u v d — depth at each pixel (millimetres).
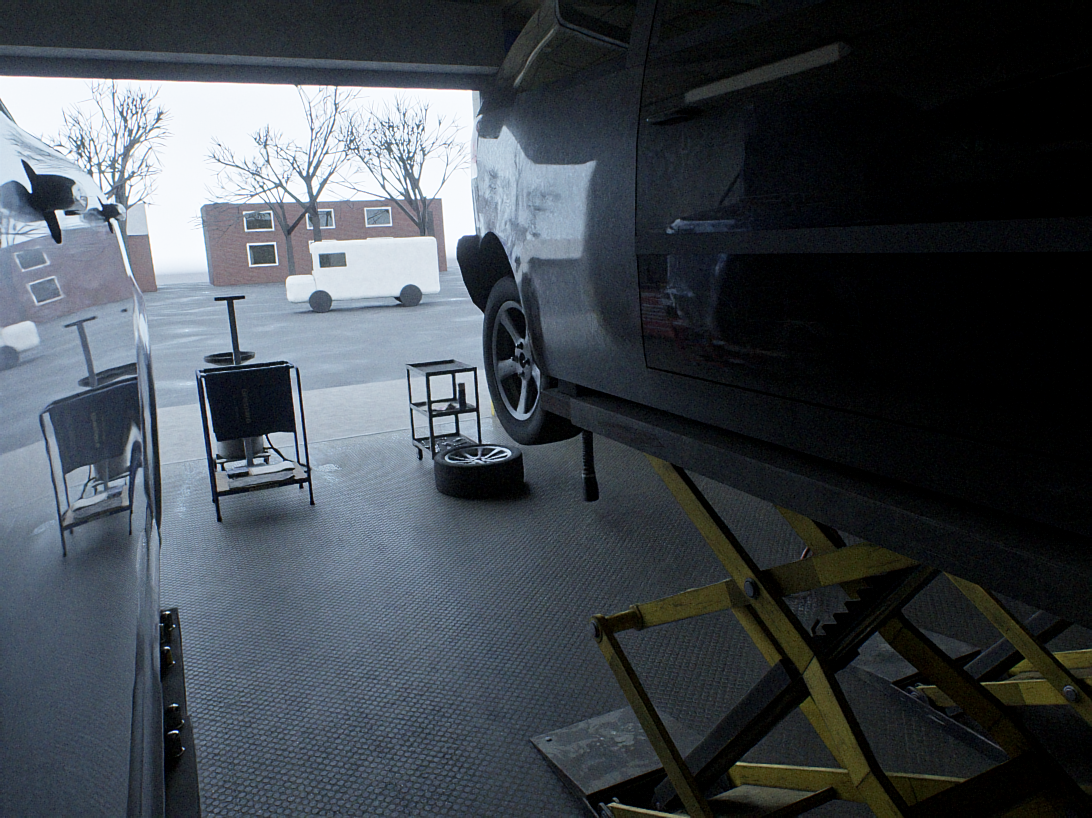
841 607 3934
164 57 6412
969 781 1551
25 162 744
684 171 1633
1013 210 1023
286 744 3064
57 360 557
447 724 3140
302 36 6646
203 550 5115
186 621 4135
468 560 4743
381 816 2652
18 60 6190
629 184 1824
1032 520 1211
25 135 956
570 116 2075
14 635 305
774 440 1555
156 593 1226
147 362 1794
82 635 452
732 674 3391
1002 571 1137
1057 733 2902
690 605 2166
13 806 264
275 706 3323
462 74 7670
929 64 1114
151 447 1716
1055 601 1072
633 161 1801
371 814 2664
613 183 1886
